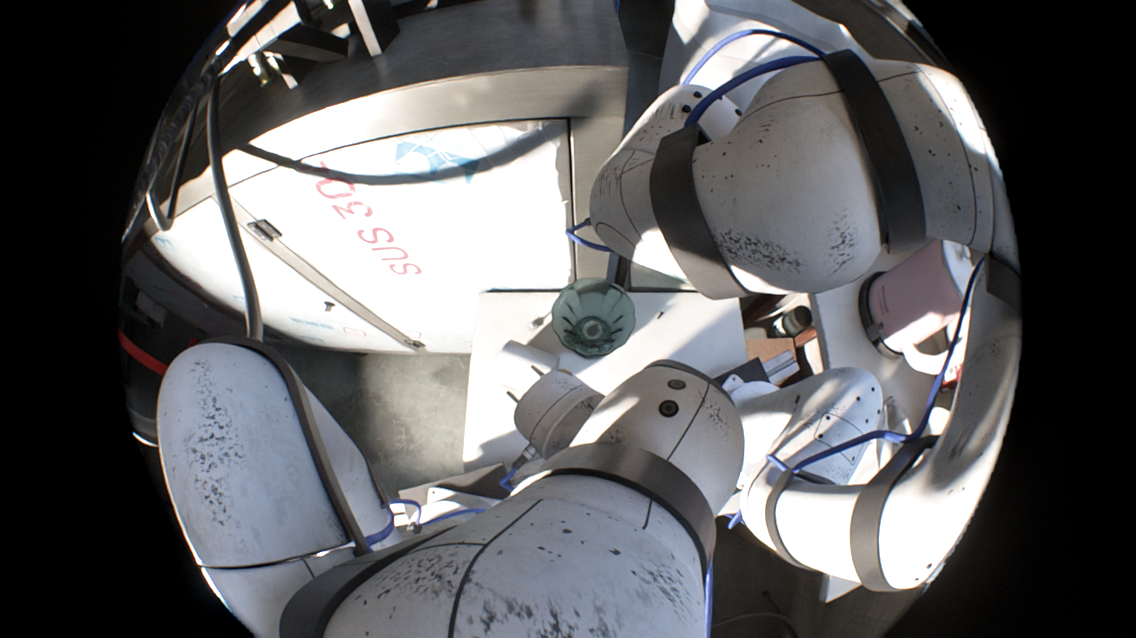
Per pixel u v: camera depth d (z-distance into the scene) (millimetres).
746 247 118
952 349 100
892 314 419
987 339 60
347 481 205
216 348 77
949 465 55
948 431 68
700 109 136
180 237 371
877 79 71
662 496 94
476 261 531
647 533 71
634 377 169
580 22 270
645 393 146
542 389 298
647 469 104
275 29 152
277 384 93
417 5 307
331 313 764
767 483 197
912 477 74
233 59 156
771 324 1285
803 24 258
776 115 99
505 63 241
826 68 92
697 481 122
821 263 99
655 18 2341
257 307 282
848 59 81
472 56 250
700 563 89
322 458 95
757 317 833
